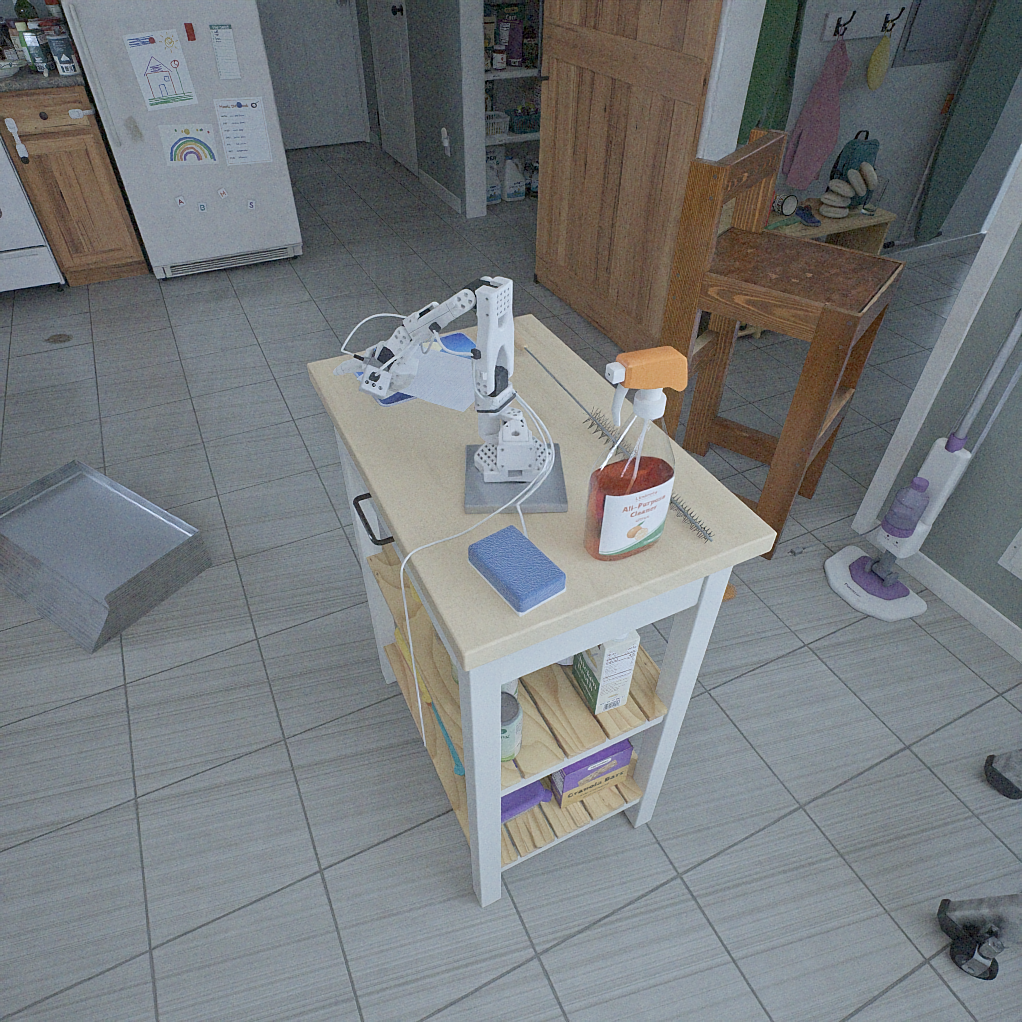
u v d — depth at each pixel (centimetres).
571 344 312.4
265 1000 128.0
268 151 336.7
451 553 87.7
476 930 136.7
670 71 231.0
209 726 169.7
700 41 215.7
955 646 188.4
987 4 298.9
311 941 135.2
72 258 340.0
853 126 307.3
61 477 223.8
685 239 173.9
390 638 167.4
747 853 147.9
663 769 136.4
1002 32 299.8
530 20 402.0
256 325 324.8
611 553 85.1
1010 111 345.0
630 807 149.6
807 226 295.0
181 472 243.2
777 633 191.5
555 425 108.7
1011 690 178.2
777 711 173.4
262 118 327.3
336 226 419.8
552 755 113.7
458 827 151.7
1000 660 185.1
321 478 241.0
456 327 324.0
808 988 129.7
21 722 170.4
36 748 165.2
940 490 177.8
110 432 260.9
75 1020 125.7
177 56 299.6
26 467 245.0
